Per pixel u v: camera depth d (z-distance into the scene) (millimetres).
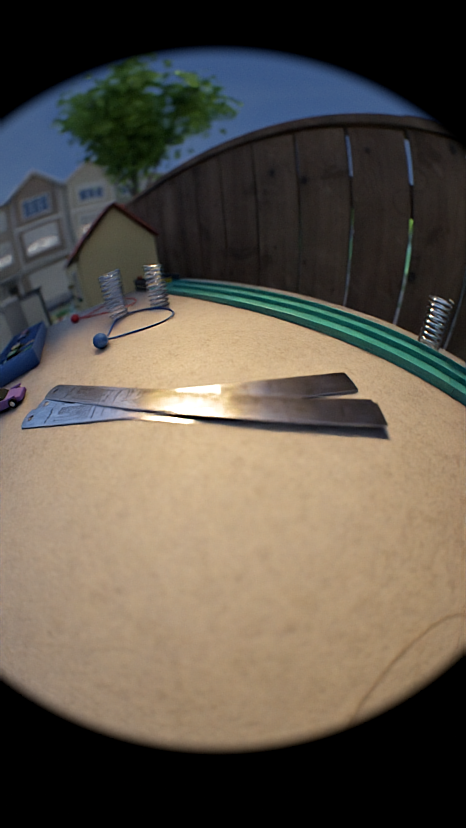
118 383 186
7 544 67
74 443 133
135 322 319
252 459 117
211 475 111
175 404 151
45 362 255
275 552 77
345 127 132
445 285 227
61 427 147
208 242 684
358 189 246
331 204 320
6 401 164
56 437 138
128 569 72
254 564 74
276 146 276
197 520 92
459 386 137
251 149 323
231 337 238
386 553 63
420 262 250
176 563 76
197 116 1025
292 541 80
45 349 302
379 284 361
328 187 291
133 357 223
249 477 109
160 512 96
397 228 245
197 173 491
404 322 357
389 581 51
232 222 557
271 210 442
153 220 822
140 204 810
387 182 183
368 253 337
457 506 62
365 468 102
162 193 664
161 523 91
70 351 268
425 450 100
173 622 54
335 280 446
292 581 65
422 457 96
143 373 195
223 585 67
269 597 61
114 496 103
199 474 112
